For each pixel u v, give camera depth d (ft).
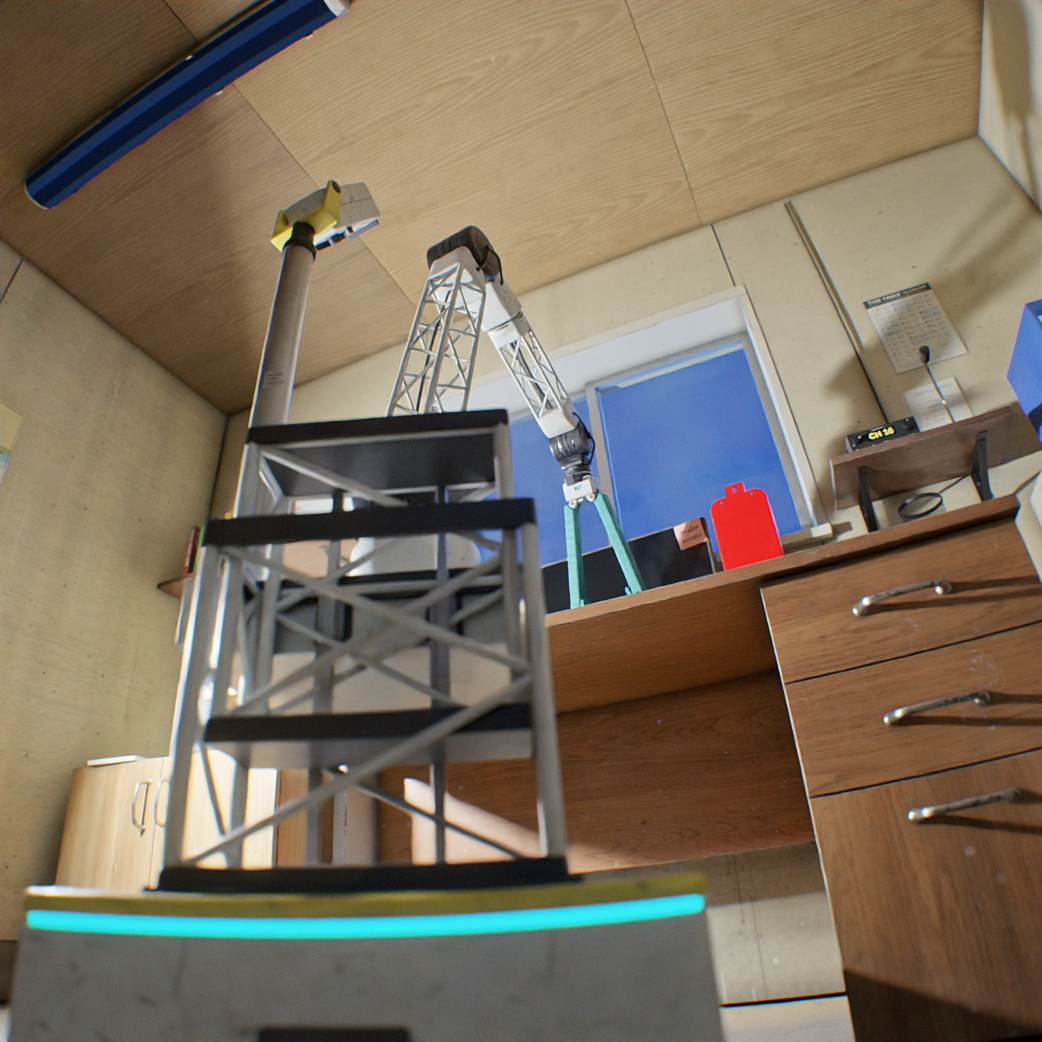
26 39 5.566
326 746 1.922
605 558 6.124
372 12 5.835
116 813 5.873
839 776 3.038
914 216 6.978
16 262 7.570
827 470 6.162
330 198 3.950
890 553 3.398
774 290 7.327
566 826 5.182
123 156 6.768
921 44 6.211
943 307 6.361
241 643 2.168
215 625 2.355
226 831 1.978
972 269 6.398
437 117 6.815
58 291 8.095
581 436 5.577
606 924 1.387
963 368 6.002
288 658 2.473
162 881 1.601
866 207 7.307
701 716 5.147
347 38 6.022
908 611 3.234
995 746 2.797
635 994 1.311
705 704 5.176
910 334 6.382
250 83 6.291
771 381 6.820
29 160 6.622
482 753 2.101
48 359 7.751
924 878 2.687
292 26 5.586
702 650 4.541
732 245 7.876
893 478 5.527
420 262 8.428
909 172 7.272
